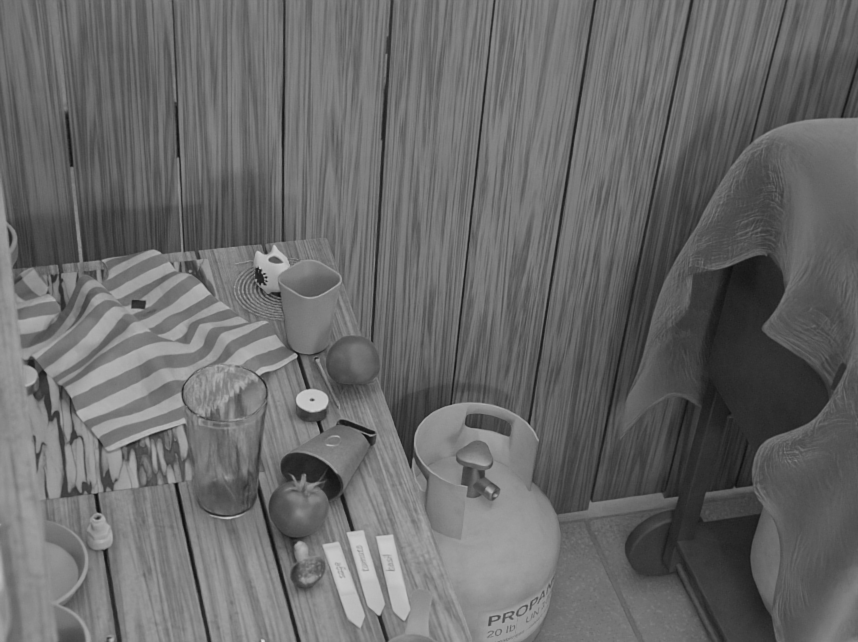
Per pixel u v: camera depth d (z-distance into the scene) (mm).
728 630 2562
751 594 2623
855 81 2378
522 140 2302
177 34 2049
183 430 1792
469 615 2452
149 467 1746
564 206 2405
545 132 2302
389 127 2228
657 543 2764
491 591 2426
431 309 2481
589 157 2352
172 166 2186
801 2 2254
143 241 2260
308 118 2187
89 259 2258
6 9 1967
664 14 2212
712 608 2595
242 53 2091
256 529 1688
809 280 1975
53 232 2210
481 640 2497
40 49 2015
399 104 2205
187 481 1735
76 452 1757
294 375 1874
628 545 2768
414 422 2644
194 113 2135
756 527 2737
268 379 1866
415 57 2160
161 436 1783
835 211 1923
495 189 2351
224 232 2282
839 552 2024
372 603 1620
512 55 2197
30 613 1023
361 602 1622
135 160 2164
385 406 1843
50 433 1776
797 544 2091
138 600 1607
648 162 2386
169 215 2240
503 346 2576
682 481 2923
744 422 2308
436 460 2539
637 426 2788
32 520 1083
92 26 2013
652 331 2298
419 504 1730
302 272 1883
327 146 2226
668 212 2463
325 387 1862
